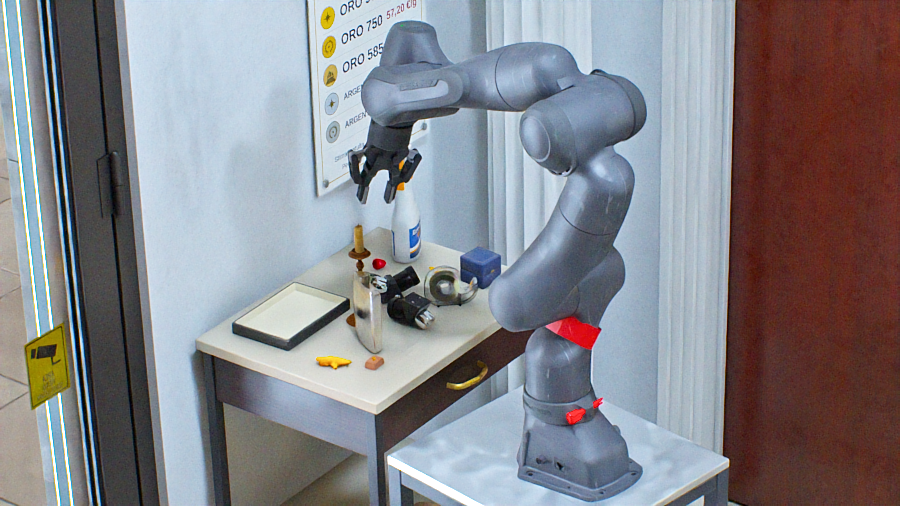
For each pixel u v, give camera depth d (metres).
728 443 5.446
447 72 4.104
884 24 4.811
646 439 4.387
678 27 4.920
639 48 5.037
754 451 5.411
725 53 5.036
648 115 5.088
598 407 4.277
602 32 5.077
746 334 5.303
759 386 5.335
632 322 5.322
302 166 4.742
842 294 5.114
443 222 5.186
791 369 5.266
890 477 5.216
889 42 4.820
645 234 5.210
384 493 4.462
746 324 5.293
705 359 5.227
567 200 4.008
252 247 4.677
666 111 5.006
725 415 5.421
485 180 5.277
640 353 5.341
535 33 4.756
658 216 5.171
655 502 4.207
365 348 4.523
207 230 4.555
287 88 4.644
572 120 3.923
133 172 4.365
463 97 4.093
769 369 5.301
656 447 4.363
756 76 5.038
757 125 5.082
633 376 5.377
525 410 4.274
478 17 5.103
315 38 4.649
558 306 4.117
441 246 4.874
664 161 5.057
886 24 4.808
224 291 4.641
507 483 4.271
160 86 4.348
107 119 4.289
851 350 5.154
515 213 4.938
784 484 5.395
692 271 5.140
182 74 4.388
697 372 5.243
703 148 5.014
